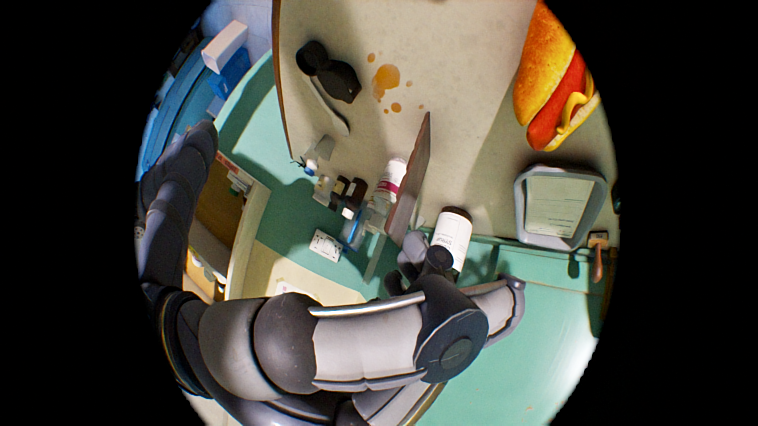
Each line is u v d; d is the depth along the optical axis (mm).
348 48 102
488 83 73
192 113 485
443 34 61
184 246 53
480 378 162
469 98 97
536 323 122
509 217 195
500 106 81
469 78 81
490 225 258
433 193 288
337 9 62
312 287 647
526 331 135
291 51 110
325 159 408
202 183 105
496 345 177
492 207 208
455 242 257
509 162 120
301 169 610
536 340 105
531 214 139
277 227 566
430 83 107
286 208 585
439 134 157
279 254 571
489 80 70
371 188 444
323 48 101
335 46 102
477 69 70
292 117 264
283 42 95
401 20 64
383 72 117
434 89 110
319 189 546
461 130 133
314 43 93
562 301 84
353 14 66
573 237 78
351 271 743
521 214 147
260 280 520
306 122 264
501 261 246
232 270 308
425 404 232
